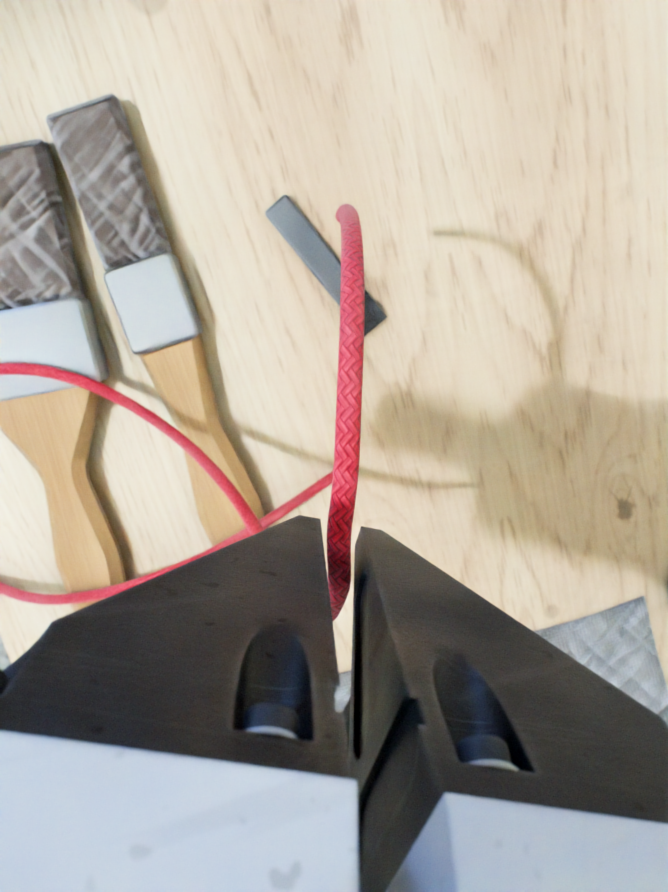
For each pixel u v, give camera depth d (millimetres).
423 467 261
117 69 228
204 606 78
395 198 239
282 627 77
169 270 230
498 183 238
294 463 260
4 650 1215
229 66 228
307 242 237
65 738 53
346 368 104
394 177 237
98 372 238
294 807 50
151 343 236
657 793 62
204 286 244
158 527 265
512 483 263
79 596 253
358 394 104
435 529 267
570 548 270
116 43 226
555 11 226
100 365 241
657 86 232
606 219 242
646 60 230
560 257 244
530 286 246
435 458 260
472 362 252
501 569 271
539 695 74
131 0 223
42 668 61
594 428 259
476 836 52
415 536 267
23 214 227
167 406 245
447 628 86
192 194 237
